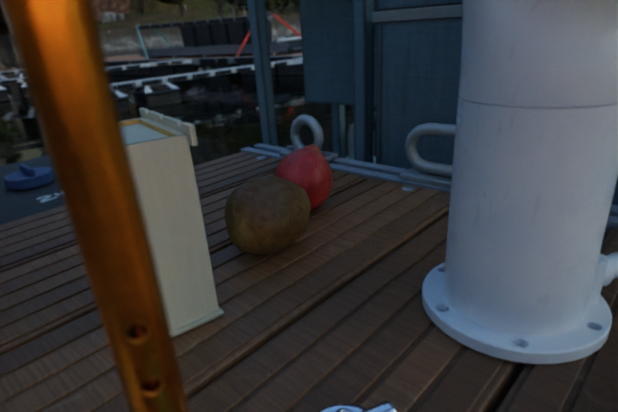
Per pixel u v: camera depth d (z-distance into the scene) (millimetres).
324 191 493
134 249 106
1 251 480
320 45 1082
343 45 1037
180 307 322
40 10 82
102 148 95
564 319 279
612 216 452
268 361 293
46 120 90
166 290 311
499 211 260
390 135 847
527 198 249
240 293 374
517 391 258
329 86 1106
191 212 304
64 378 292
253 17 1010
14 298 389
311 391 269
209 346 311
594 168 238
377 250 423
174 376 125
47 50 84
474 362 280
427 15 722
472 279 291
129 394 121
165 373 122
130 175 103
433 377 271
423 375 272
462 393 258
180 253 309
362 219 491
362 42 838
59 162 94
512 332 286
